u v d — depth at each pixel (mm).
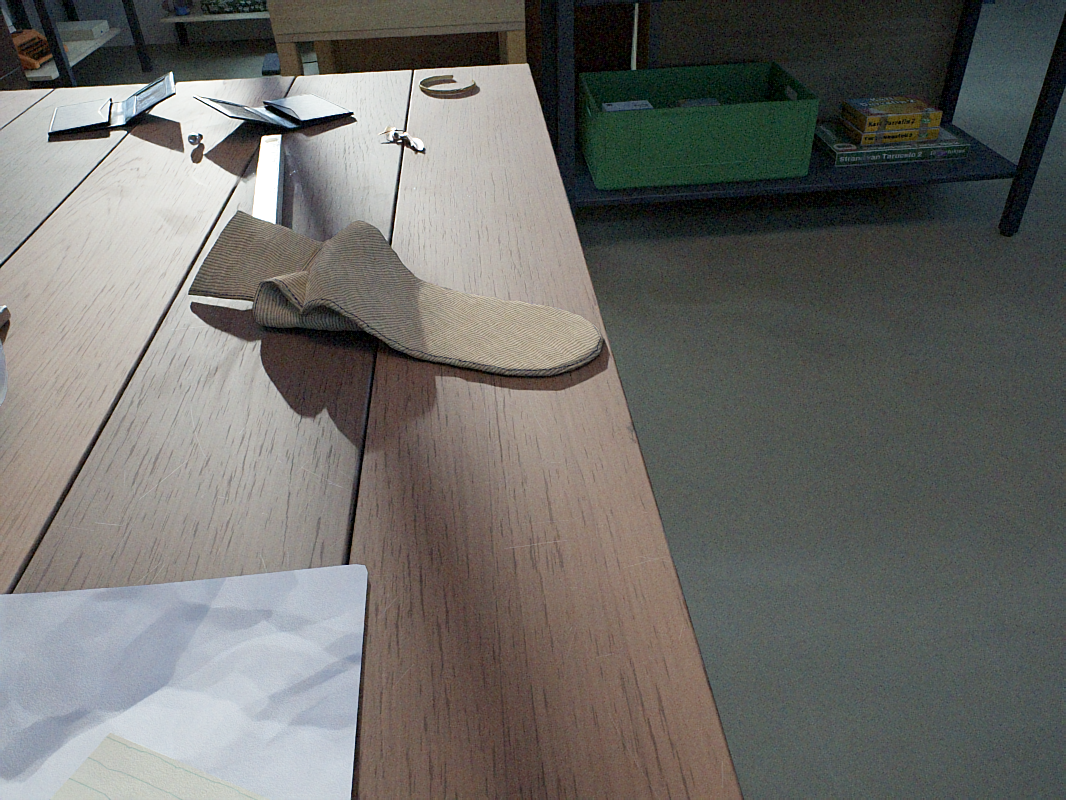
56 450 396
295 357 456
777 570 1445
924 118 2437
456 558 331
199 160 715
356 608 311
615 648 294
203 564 334
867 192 2752
